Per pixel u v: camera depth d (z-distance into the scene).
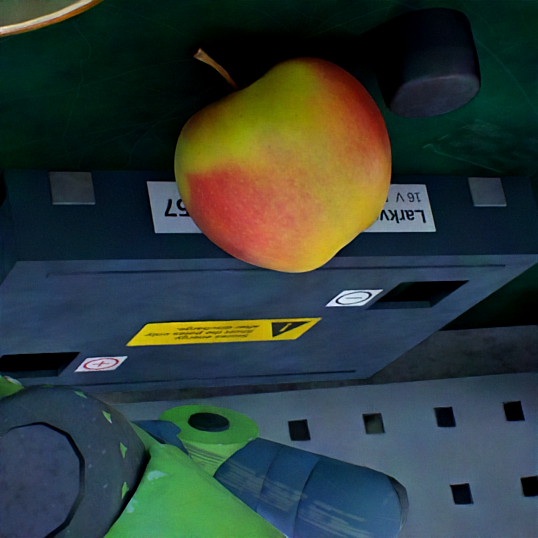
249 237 0.405
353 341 0.604
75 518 0.143
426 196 0.529
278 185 0.396
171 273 0.488
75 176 0.474
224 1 0.394
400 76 0.415
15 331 0.517
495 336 0.810
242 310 0.540
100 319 0.521
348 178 0.401
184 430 0.208
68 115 0.439
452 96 0.425
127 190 0.481
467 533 0.707
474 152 0.522
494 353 0.806
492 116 0.495
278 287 0.523
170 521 0.139
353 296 0.547
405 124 0.489
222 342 0.573
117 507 0.142
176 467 0.147
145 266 0.480
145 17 0.394
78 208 0.471
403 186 0.527
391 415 0.717
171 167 0.488
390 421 0.715
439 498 0.709
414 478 0.708
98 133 0.454
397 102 0.422
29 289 0.481
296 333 0.578
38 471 0.146
